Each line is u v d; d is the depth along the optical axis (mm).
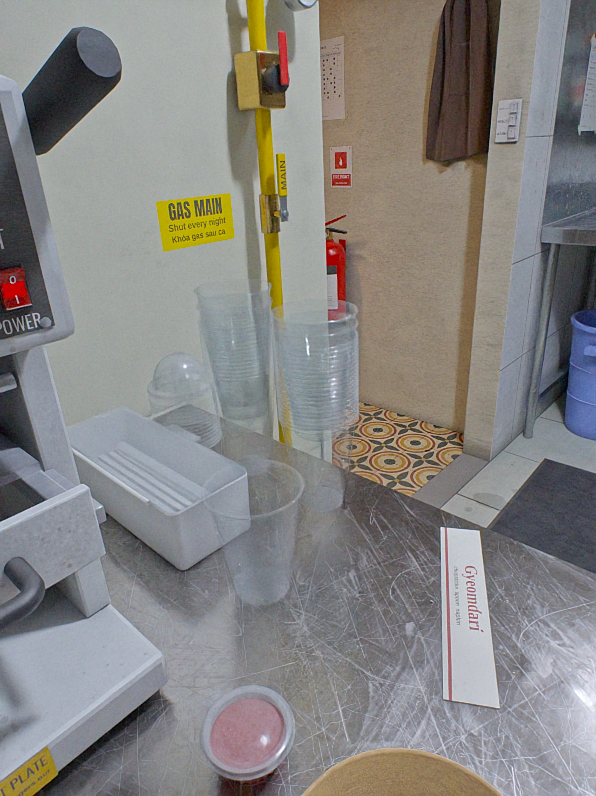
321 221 1113
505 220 1854
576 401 2330
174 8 775
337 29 2194
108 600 471
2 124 272
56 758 371
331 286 2478
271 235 951
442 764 327
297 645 479
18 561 303
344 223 2493
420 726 407
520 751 387
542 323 2157
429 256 2259
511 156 1772
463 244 2141
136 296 843
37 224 296
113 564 587
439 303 2302
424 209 2203
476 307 2033
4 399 405
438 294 2290
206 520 573
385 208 2323
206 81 841
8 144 276
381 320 2538
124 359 855
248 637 490
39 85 280
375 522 630
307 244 1099
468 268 2161
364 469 2214
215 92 857
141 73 763
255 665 463
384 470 2200
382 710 420
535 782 368
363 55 2157
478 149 1948
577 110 1981
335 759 388
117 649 430
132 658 422
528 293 2071
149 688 421
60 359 779
